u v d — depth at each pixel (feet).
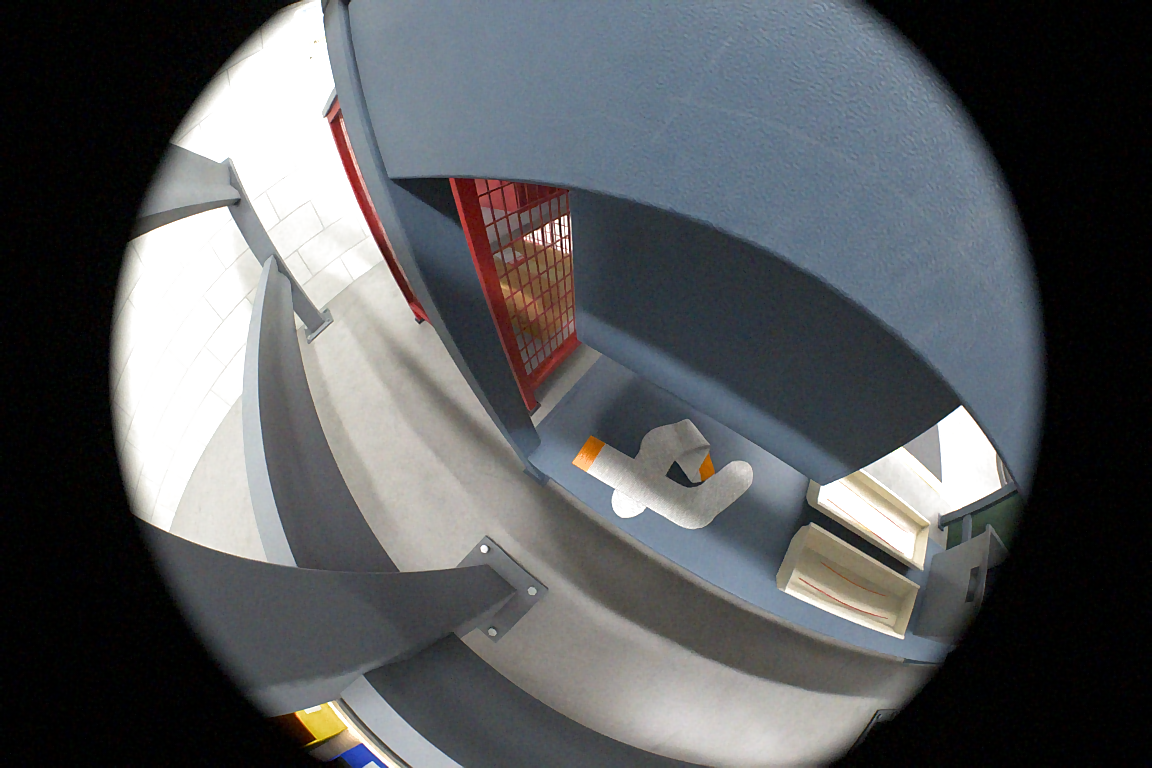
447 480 2.159
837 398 0.591
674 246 0.678
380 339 3.227
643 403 1.837
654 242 0.710
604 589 1.639
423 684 0.372
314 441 1.074
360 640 0.320
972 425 1.610
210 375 1.963
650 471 1.544
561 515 2.000
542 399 2.631
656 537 1.329
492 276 1.350
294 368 1.394
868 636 0.551
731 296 0.665
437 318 0.687
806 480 1.405
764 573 1.107
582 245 0.888
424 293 0.613
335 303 3.919
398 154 0.280
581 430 1.739
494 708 0.422
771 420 0.843
